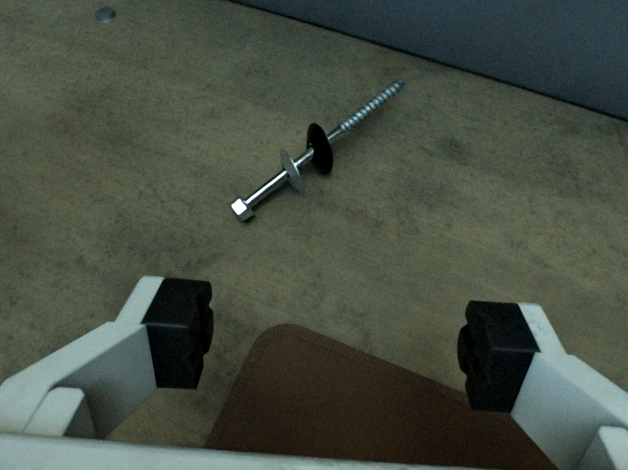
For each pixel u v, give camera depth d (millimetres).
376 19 246
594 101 235
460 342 111
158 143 231
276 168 224
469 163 226
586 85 229
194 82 248
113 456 59
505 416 172
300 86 247
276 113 239
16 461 57
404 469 60
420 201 217
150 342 94
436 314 193
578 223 212
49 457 58
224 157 227
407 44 251
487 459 166
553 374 87
